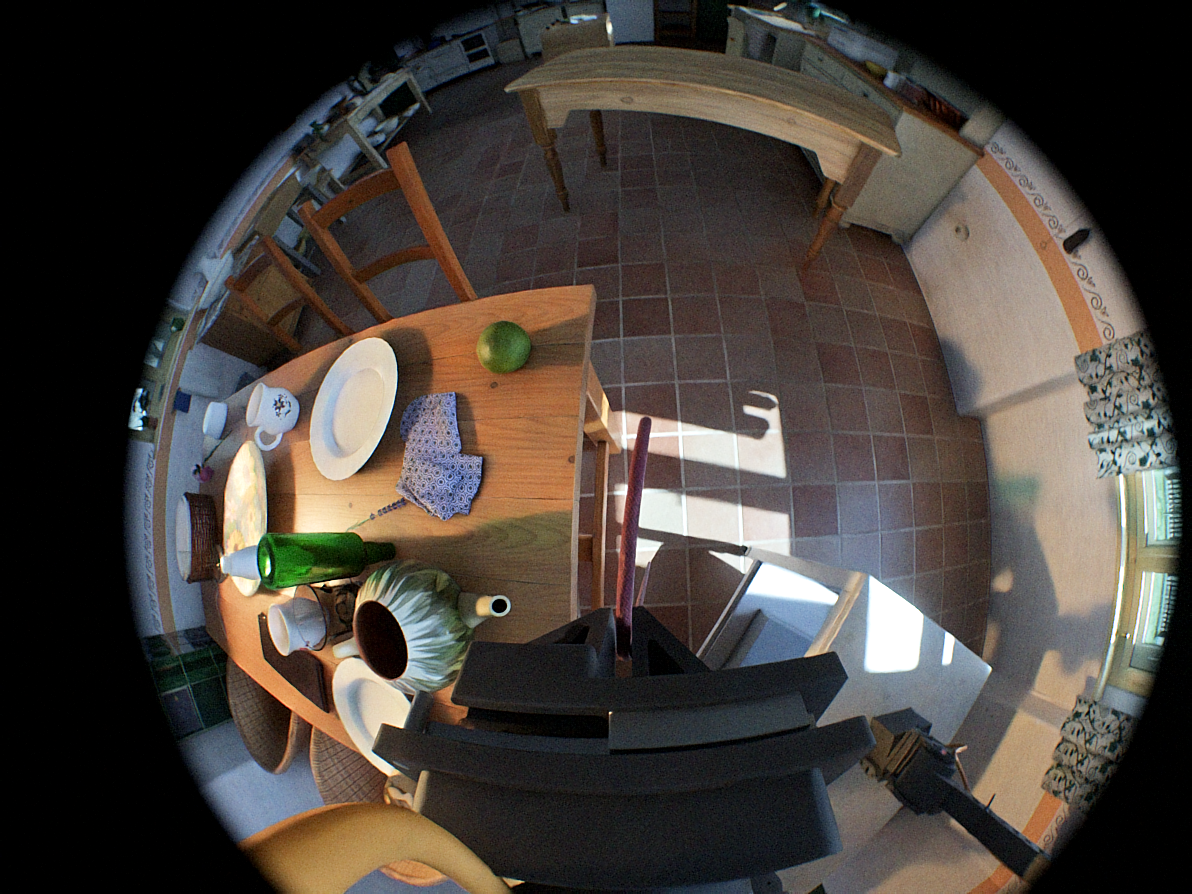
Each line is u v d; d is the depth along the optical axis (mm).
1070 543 642
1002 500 1065
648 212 1226
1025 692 755
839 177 649
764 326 1196
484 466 418
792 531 1172
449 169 1284
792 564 708
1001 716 772
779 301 1198
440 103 1377
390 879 652
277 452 433
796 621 944
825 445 1177
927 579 1150
